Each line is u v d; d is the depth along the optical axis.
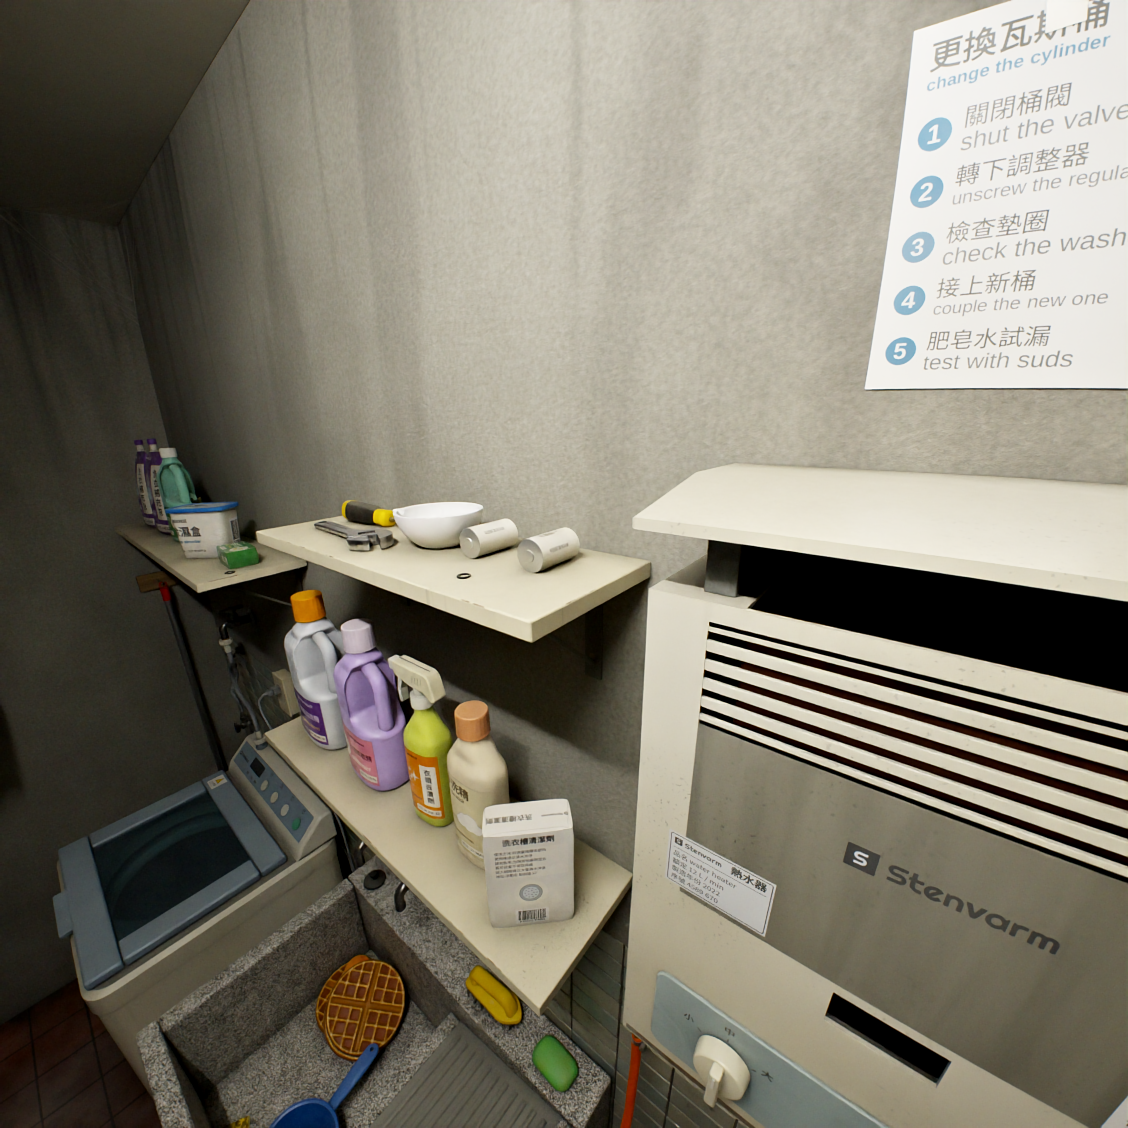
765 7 0.293
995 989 0.214
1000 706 0.188
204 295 1.048
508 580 0.419
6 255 1.214
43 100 0.817
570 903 0.540
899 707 0.232
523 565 0.443
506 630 0.350
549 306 0.469
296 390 0.868
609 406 0.455
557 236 0.442
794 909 0.279
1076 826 0.180
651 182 0.374
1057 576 0.159
